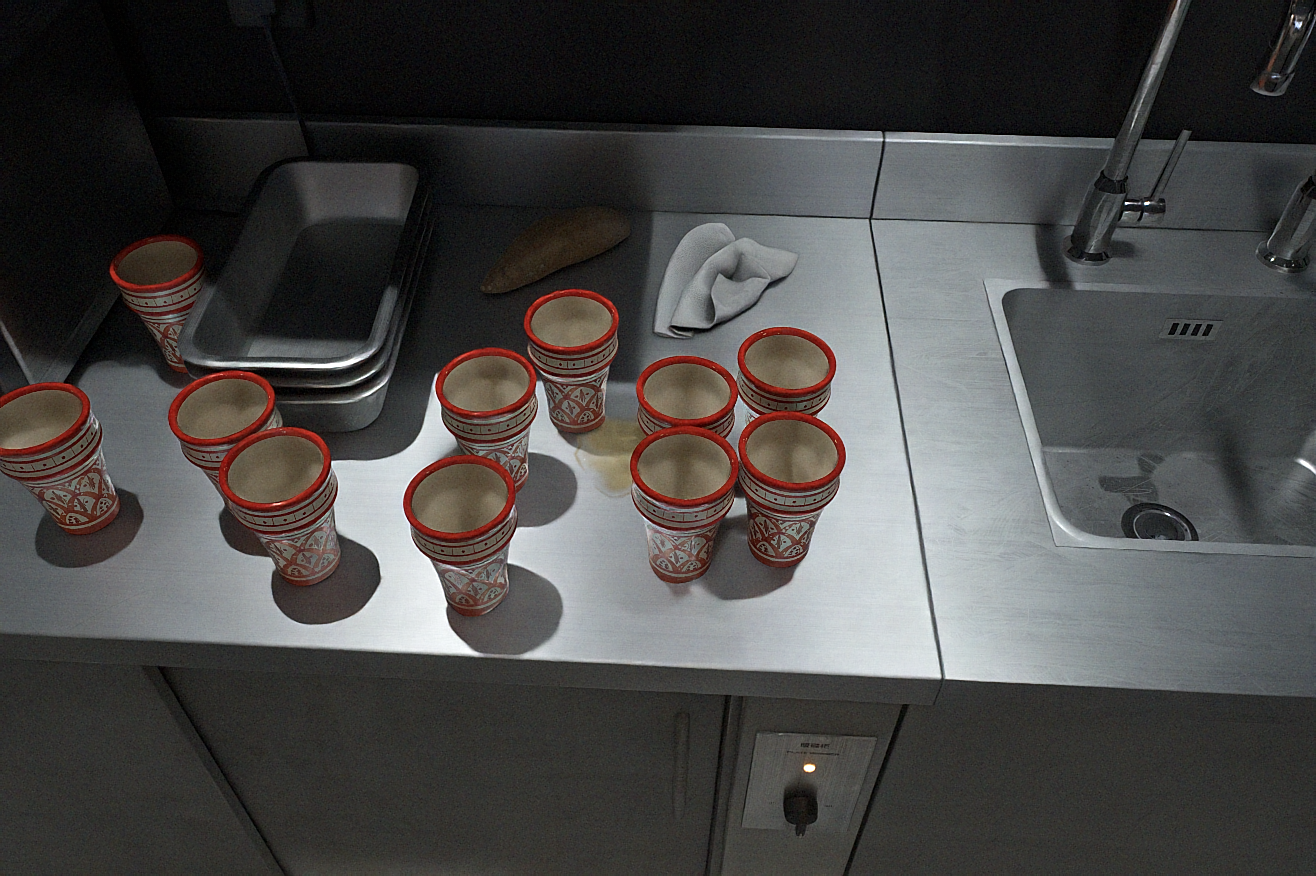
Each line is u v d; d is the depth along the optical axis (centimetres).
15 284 90.7
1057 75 108.7
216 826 123.4
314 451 80.1
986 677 78.5
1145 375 118.9
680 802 106.4
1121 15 103.9
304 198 110.6
